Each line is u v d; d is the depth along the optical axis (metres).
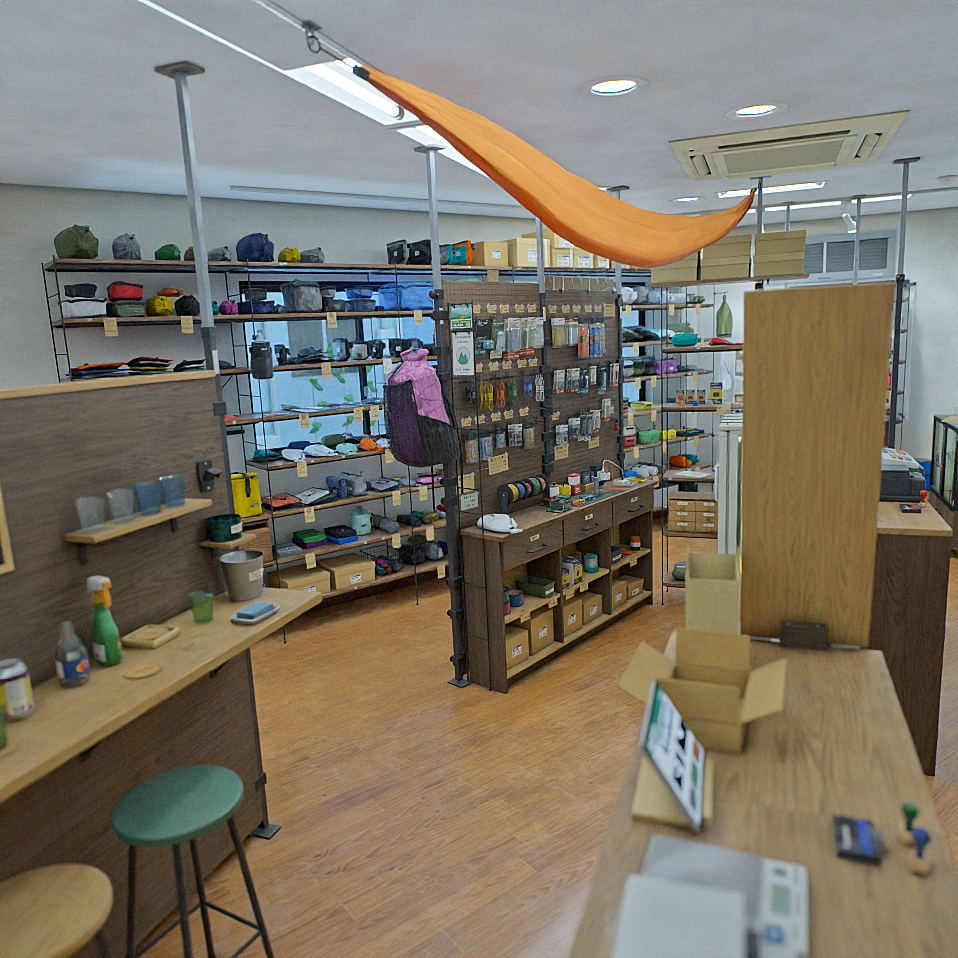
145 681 1.810
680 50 2.291
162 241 4.082
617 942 0.875
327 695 3.710
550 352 4.116
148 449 2.132
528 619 3.819
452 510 3.606
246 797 2.573
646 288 5.942
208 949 2.119
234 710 2.504
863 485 1.809
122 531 1.919
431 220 3.362
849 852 1.187
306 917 2.285
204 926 2.093
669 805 1.324
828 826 1.271
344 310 4.470
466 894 2.348
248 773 2.580
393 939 2.186
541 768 3.005
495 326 3.690
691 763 1.375
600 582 4.341
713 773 1.436
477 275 5.254
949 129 3.445
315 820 2.746
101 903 1.511
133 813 1.800
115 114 2.651
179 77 2.230
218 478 2.407
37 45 2.028
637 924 0.900
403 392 3.300
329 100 2.609
